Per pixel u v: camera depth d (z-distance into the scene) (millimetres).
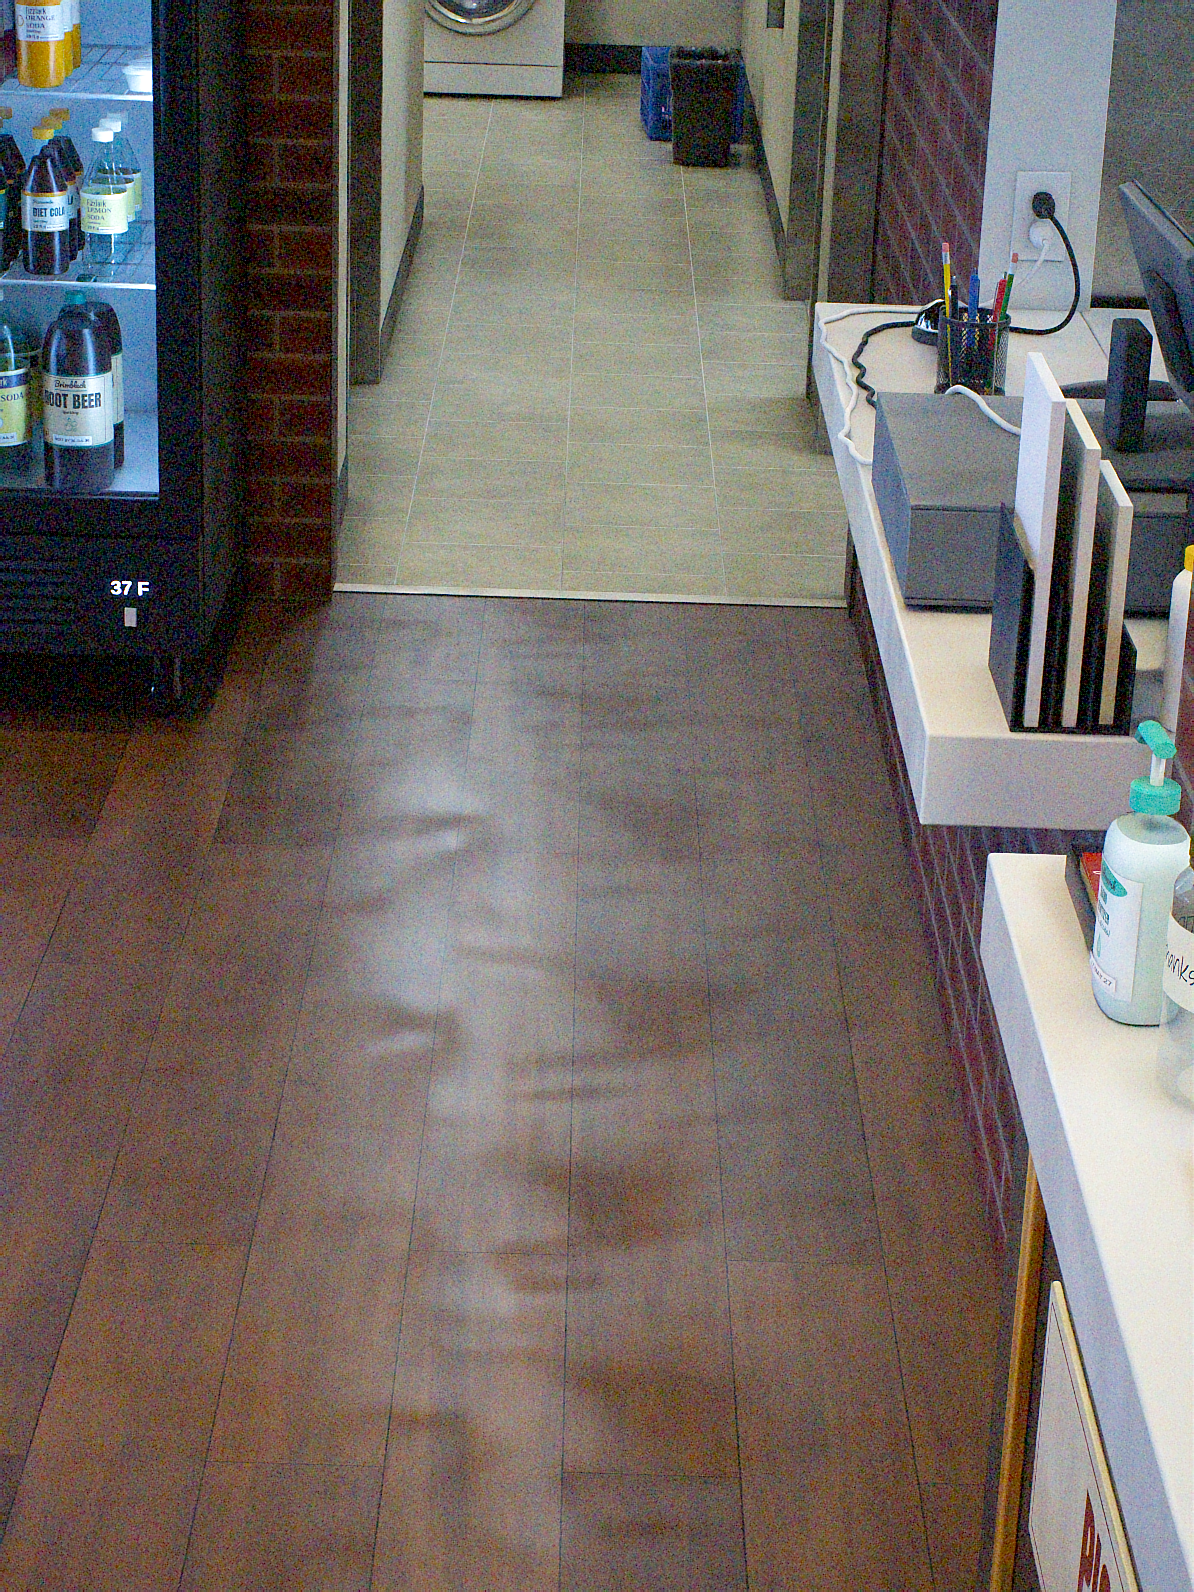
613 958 4510
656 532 6409
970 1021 4042
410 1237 3764
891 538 3165
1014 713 2772
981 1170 3891
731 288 8464
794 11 8536
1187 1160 2007
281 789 5062
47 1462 3309
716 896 4725
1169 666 2742
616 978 4449
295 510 5879
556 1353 3537
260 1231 3766
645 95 10573
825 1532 3239
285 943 4521
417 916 4623
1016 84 4129
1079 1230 1973
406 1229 3781
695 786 5132
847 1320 3623
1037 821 2760
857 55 6683
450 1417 3412
